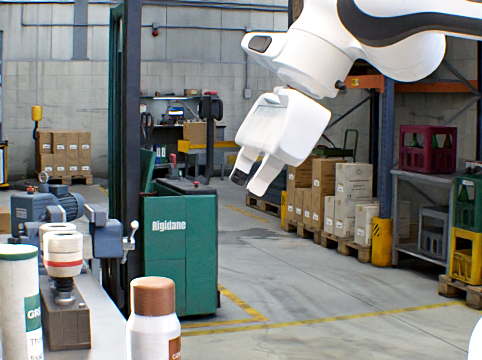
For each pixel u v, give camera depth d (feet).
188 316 15.026
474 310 15.332
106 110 40.908
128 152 14.119
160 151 40.820
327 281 18.138
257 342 13.407
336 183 21.753
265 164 2.709
